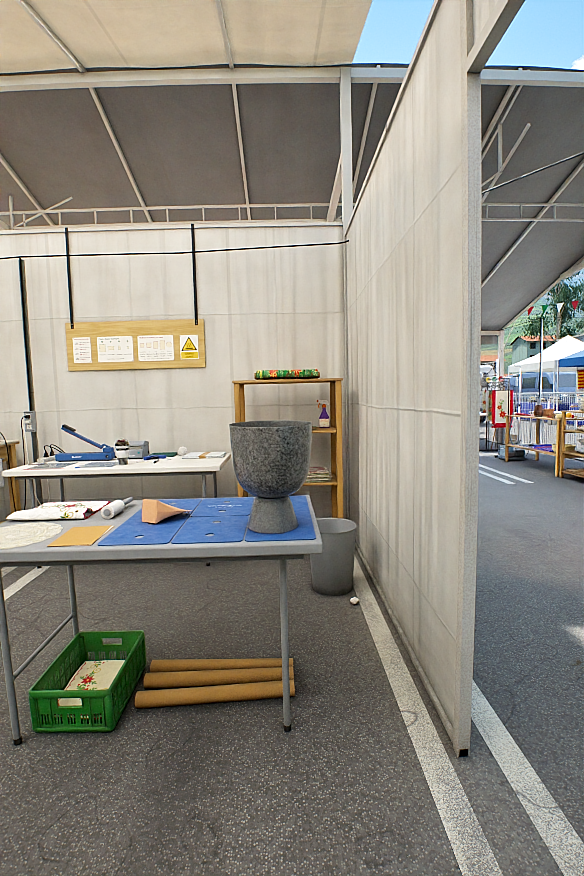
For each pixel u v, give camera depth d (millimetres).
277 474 1331
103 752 1400
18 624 2238
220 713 1577
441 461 1500
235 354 3538
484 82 3379
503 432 8429
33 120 3687
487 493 4925
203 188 4578
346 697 1647
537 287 6823
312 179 4505
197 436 3594
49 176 4319
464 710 1334
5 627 1393
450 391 1404
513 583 2590
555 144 4103
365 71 3310
